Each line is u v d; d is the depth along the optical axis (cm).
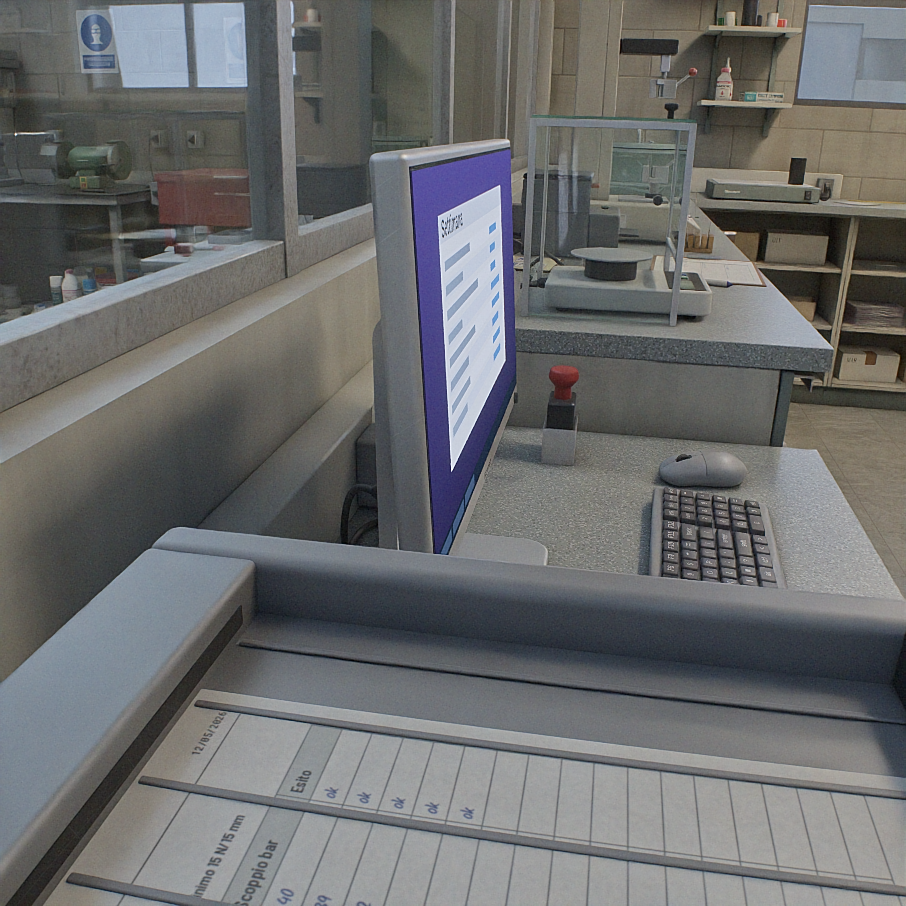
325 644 40.1
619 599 39.1
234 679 37.4
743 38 376.2
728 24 356.5
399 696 36.6
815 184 386.9
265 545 42.8
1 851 24.6
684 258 193.8
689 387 124.7
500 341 86.9
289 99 99.3
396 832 29.4
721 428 126.0
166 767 32.1
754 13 352.9
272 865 27.9
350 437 96.1
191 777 31.6
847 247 365.2
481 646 40.3
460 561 41.7
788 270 406.6
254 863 28.0
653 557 88.1
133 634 35.5
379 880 27.5
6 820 25.8
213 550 42.4
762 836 29.5
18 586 50.2
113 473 59.6
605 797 31.2
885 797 31.2
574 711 35.9
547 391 128.6
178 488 69.4
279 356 89.1
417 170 49.9
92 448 56.8
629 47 213.7
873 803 30.9
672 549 88.8
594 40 212.3
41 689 31.9
